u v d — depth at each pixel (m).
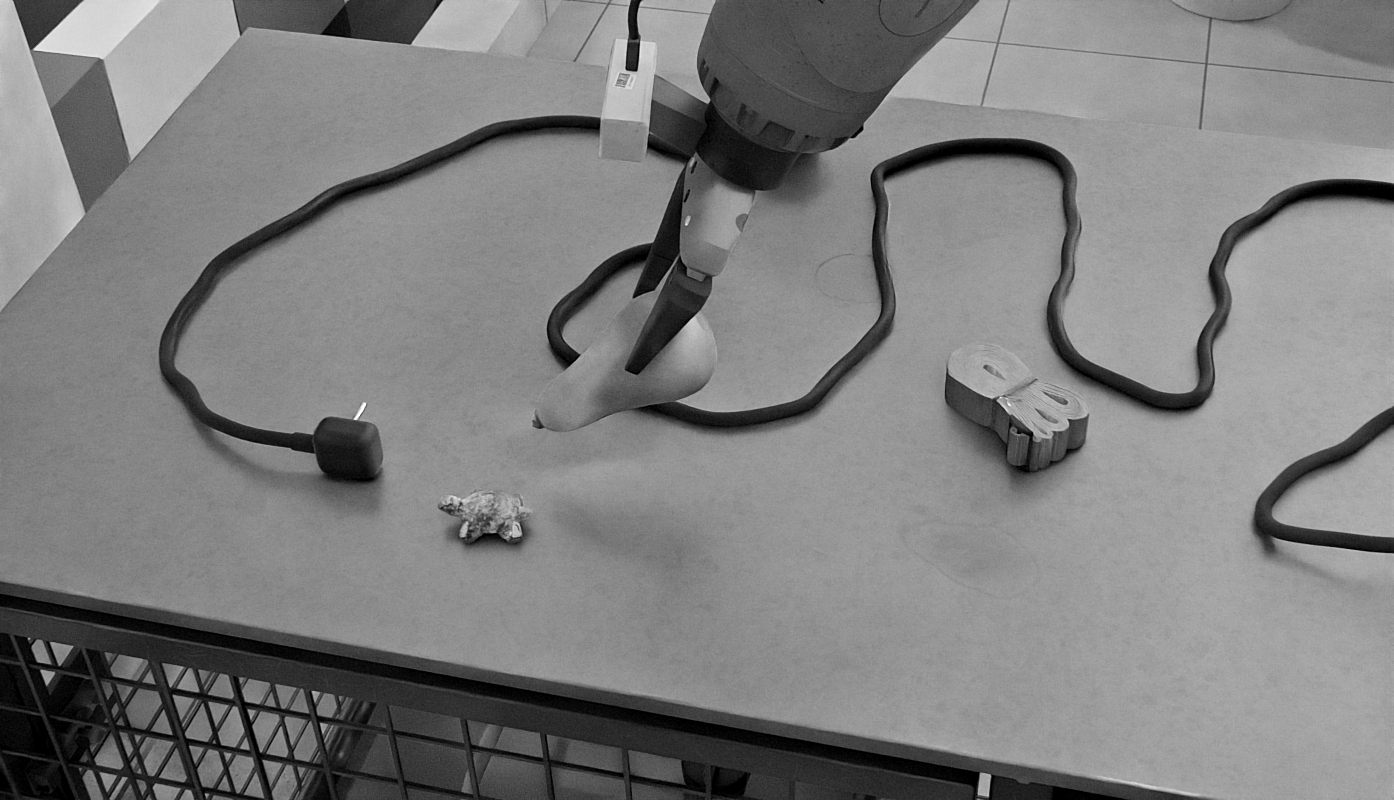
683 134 1.017
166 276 1.339
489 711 1.075
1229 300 1.267
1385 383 1.209
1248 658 1.035
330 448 1.150
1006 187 1.393
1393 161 1.404
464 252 1.351
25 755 1.259
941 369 1.234
